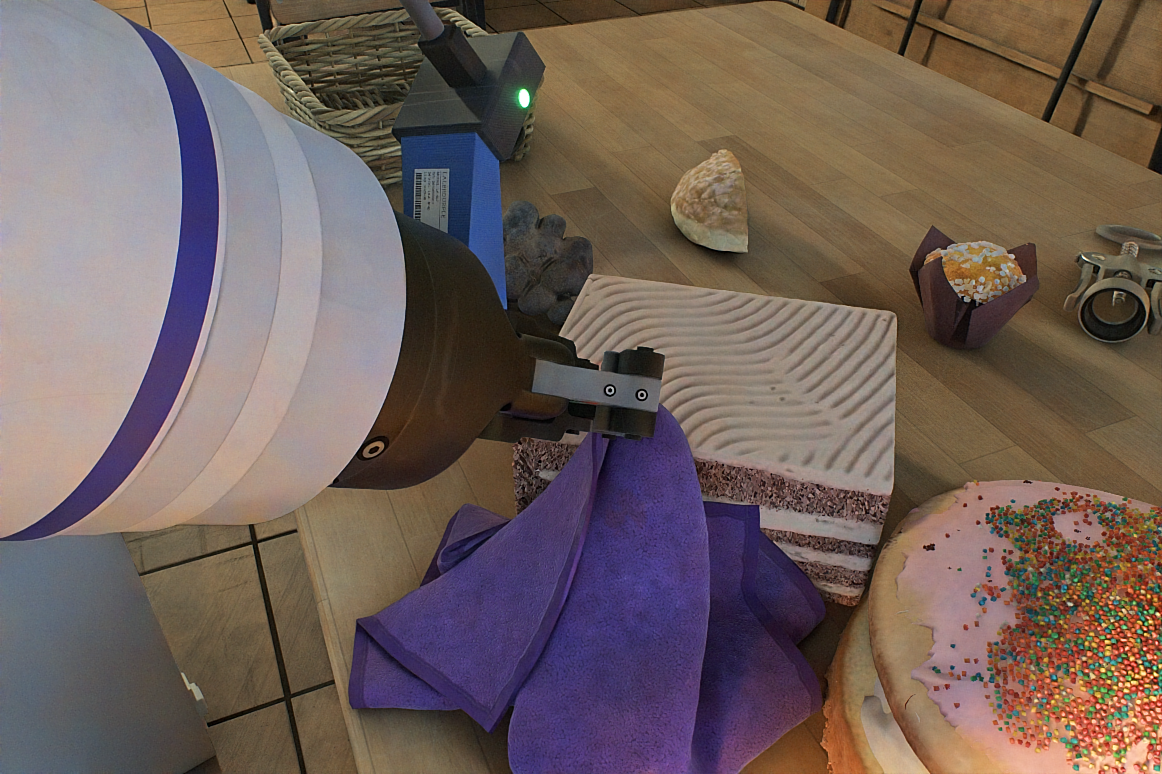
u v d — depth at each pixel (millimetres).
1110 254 680
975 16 2681
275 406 170
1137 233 699
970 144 842
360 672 386
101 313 135
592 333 462
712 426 401
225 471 171
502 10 3821
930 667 309
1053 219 725
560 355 257
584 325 467
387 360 191
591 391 263
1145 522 344
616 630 360
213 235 150
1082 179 783
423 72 280
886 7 2945
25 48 129
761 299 480
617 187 769
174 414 152
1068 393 547
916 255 590
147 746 1084
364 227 188
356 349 183
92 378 138
